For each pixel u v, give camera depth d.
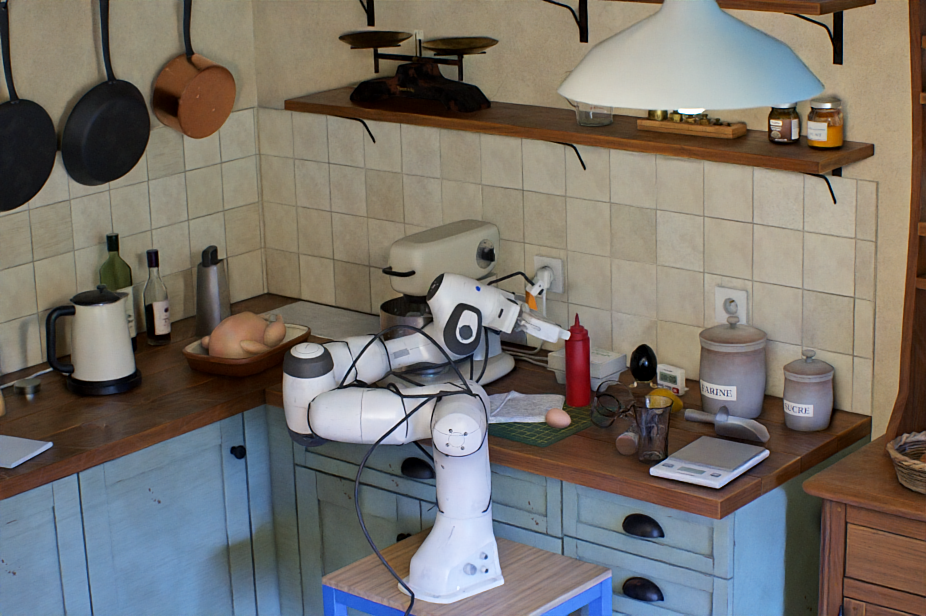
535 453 4.025
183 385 4.556
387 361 4.139
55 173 4.709
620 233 4.502
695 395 4.356
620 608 4.004
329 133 5.049
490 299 4.164
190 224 5.084
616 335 4.579
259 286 5.317
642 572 3.943
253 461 4.582
